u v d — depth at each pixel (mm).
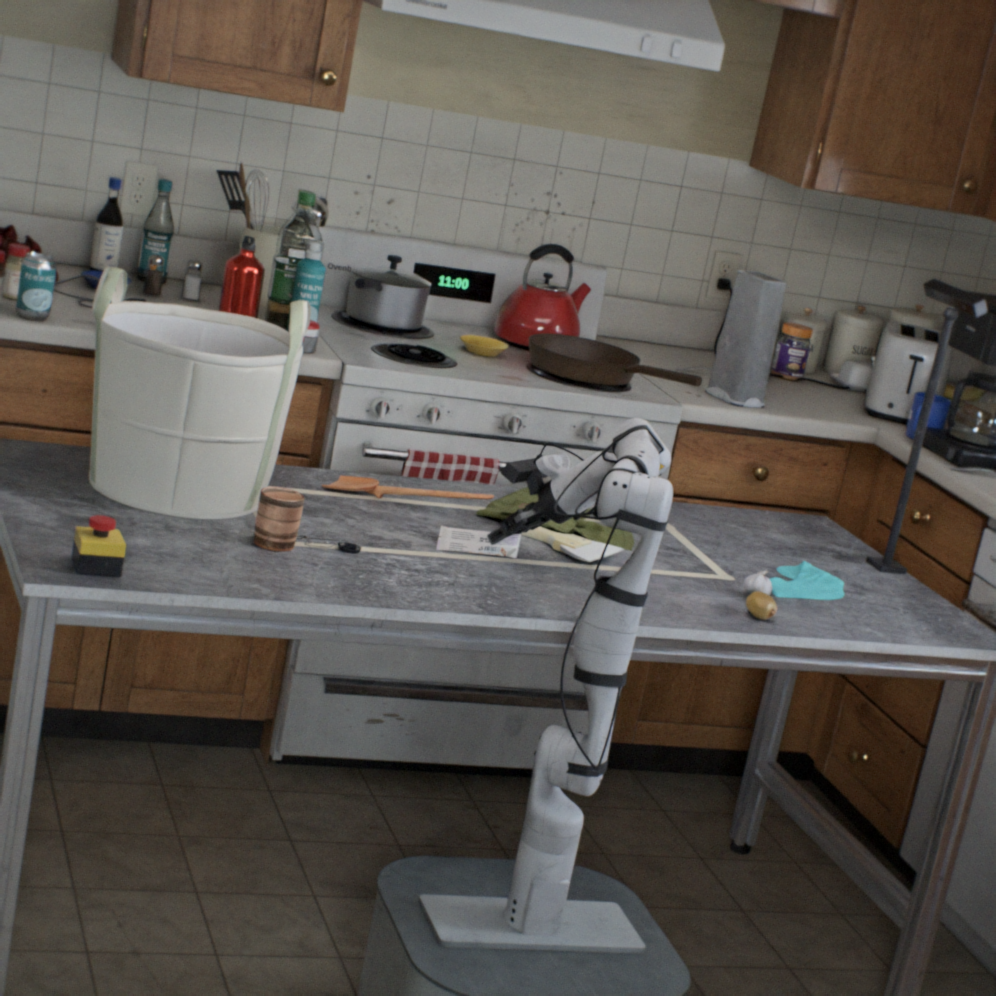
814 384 4949
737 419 4489
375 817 4330
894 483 4578
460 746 4534
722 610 3591
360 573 3399
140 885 3849
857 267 5173
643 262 5001
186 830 4103
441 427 4280
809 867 4518
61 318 4069
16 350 4021
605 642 3172
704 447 4527
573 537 3771
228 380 3423
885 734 4517
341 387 4189
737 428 4557
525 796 4585
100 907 3742
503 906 3361
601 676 3180
